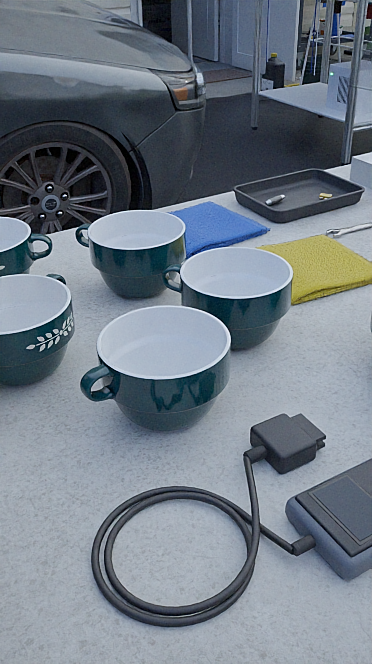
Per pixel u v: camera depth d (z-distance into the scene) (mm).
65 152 2165
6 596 444
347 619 423
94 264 768
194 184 3298
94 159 2229
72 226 2472
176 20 6586
